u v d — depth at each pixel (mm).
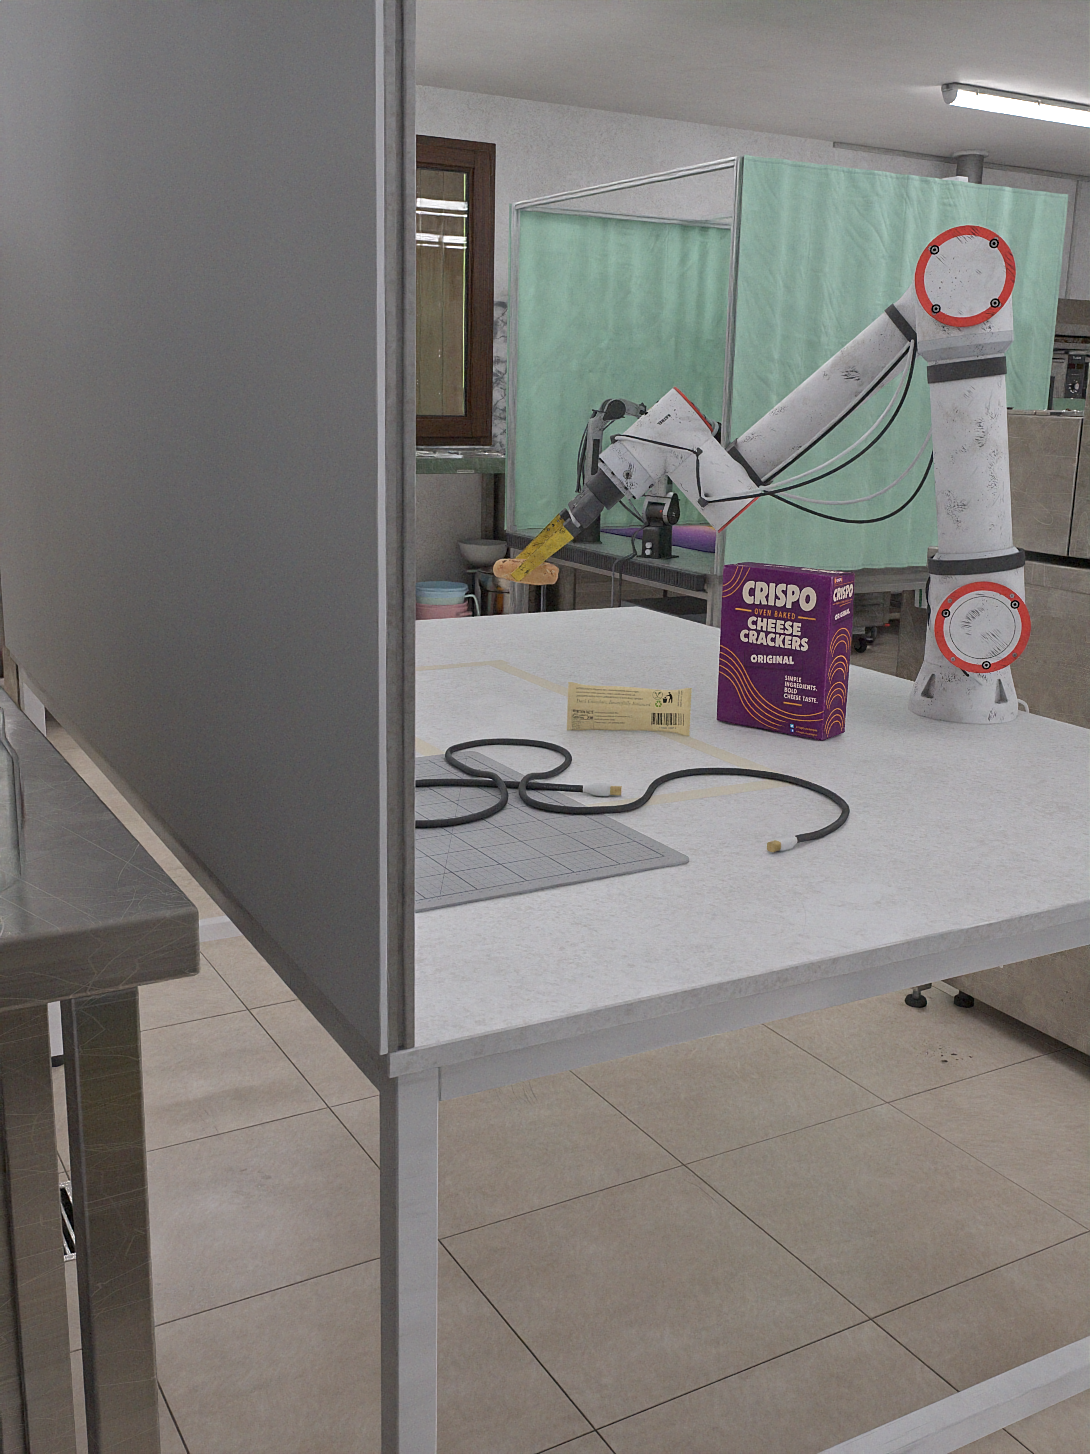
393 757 895
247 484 1075
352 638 910
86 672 1711
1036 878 1313
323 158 876
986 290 1681
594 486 1894
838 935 1164
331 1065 2479
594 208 6071
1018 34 4568
